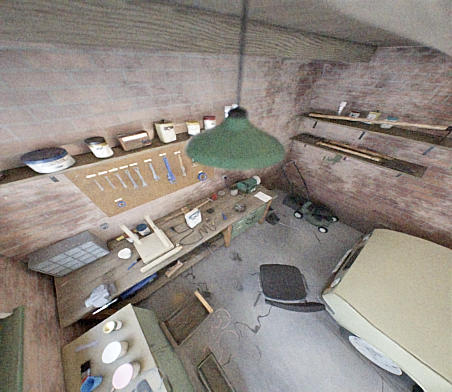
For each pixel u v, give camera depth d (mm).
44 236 1213
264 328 1759
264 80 1566
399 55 1551
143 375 964
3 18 392
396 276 1474
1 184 764
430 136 1603
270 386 1443
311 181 2987
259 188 2354
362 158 1939
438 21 160
